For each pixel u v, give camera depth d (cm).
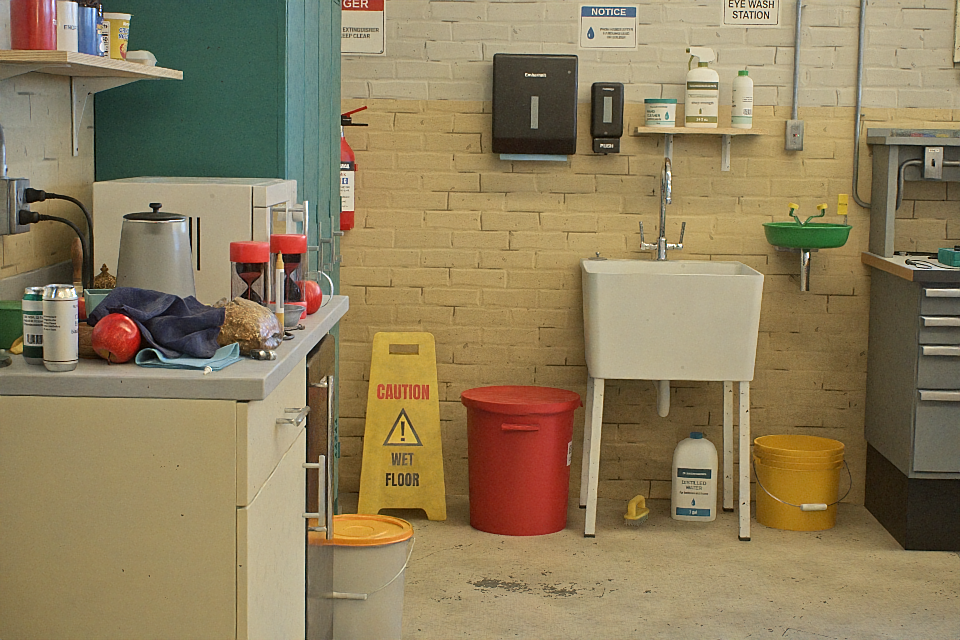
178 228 306.1
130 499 257.0
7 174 319.4
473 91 571.7
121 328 264.6
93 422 255.7
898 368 529.9
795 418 582.9
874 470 566.3
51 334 256.7
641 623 438.2
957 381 508.2
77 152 368.0
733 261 572.6
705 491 553.0
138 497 256.9
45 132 344.7
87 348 270.9
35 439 256.2
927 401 509.1
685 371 521.6
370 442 551.3
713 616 445.7
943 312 505.8
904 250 575.3
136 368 262.8
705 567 496.0
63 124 358.4
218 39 381.2
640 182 574.3
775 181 573.4
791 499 542.5
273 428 283.3
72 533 257.8
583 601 457.8
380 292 580.4
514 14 568.4
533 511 529.8
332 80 477.1
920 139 540.9
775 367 580.9
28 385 255.2
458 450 586.5
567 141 560.6
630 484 586.8
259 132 383.5
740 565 499.0
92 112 382.7
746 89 555.8
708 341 519.8
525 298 579.7
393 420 552.9
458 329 581.4
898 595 469.3
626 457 585.6
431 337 557.8
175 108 383.2
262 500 272.2
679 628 434.3
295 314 320.3
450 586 470.5
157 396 255.0
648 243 569.4
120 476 256.6
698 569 493.6
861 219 574.3
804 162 572.4
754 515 565.0
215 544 257.6
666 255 569.2
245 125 383.3
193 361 267.0
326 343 364.5
